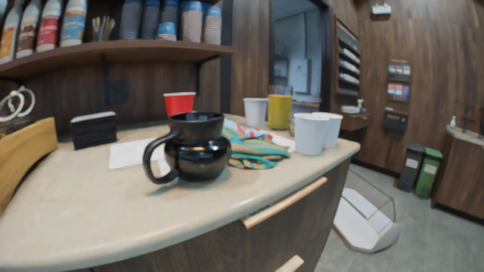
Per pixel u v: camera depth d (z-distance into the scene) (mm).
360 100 2305
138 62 680
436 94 1412
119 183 225
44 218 109
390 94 1962
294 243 381
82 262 93
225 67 975
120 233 134
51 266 68
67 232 109
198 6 546
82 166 262
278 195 243
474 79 851
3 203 75
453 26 878
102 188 204
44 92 414
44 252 71
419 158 1511
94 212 152
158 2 535
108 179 231
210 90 952
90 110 589
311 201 371
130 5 444
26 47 201
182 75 834
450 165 1057
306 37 2909
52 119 323
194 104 914
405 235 1025
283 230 326
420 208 1305
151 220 162
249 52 1045
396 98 1899
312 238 454
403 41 1613
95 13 469
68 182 198
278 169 301
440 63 1250
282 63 3492
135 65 675
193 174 231
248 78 1089
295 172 289
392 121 1912
